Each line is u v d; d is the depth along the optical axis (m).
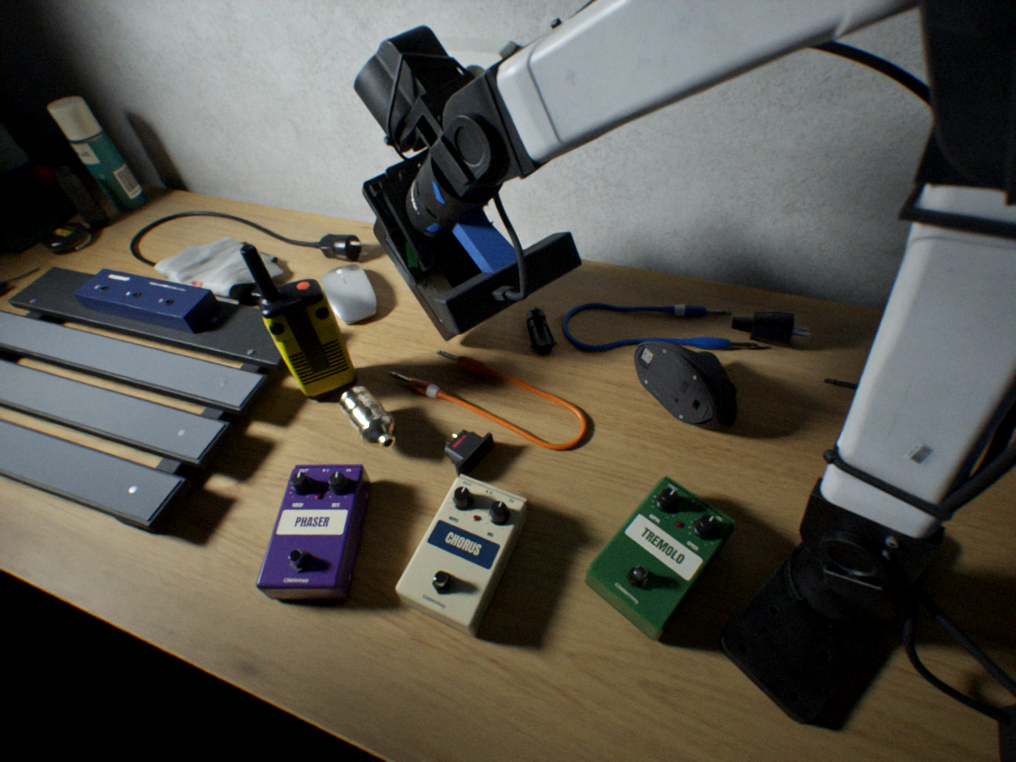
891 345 0.235
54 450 0.507
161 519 0.459
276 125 0.745
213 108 0.763
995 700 0.357
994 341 0.207
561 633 0.403
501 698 0.377
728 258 0.645
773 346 0.580
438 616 0.396
